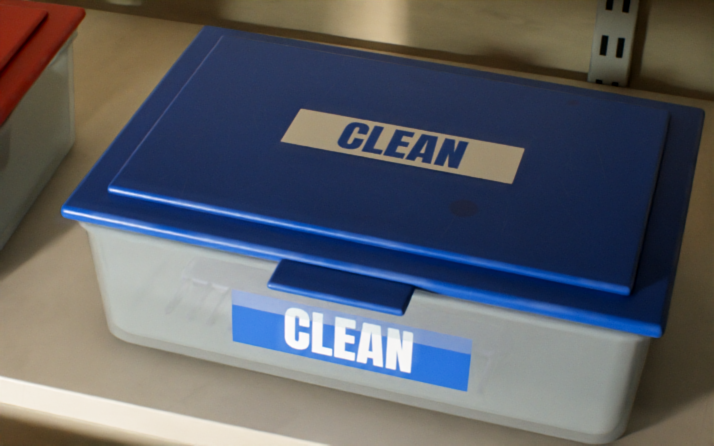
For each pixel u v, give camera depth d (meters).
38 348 0.680
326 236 0.616
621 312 0.578
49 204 0.774
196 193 0.632
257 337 0.647
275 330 0.641
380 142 0.667
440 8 0.901
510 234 0.613
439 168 0.651
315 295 0.590
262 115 0.685
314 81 0.710
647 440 0.638
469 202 0.631
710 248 0.753
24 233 0.752
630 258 0.601
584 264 0.597
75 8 0.776
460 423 0.645
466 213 0.624
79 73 0.884
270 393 0.659
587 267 0.595
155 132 0.671
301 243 0.611
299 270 0.601
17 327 0.692
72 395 0.657
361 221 0.618
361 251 0.608
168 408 0.649
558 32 0.890
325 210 0.624
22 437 1.229
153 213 0.627
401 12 0.910
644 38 0.877
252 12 0.939
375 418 0.647
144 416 0.652
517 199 0.633
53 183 0.789
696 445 0.636
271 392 0.659
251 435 0.641
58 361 0.673
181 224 0.621
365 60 0.728
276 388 0.662
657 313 0.578
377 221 0.618
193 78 0.711
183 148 0.661
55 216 0.765
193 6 0.948
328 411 0.650
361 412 0.650
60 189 0.785
